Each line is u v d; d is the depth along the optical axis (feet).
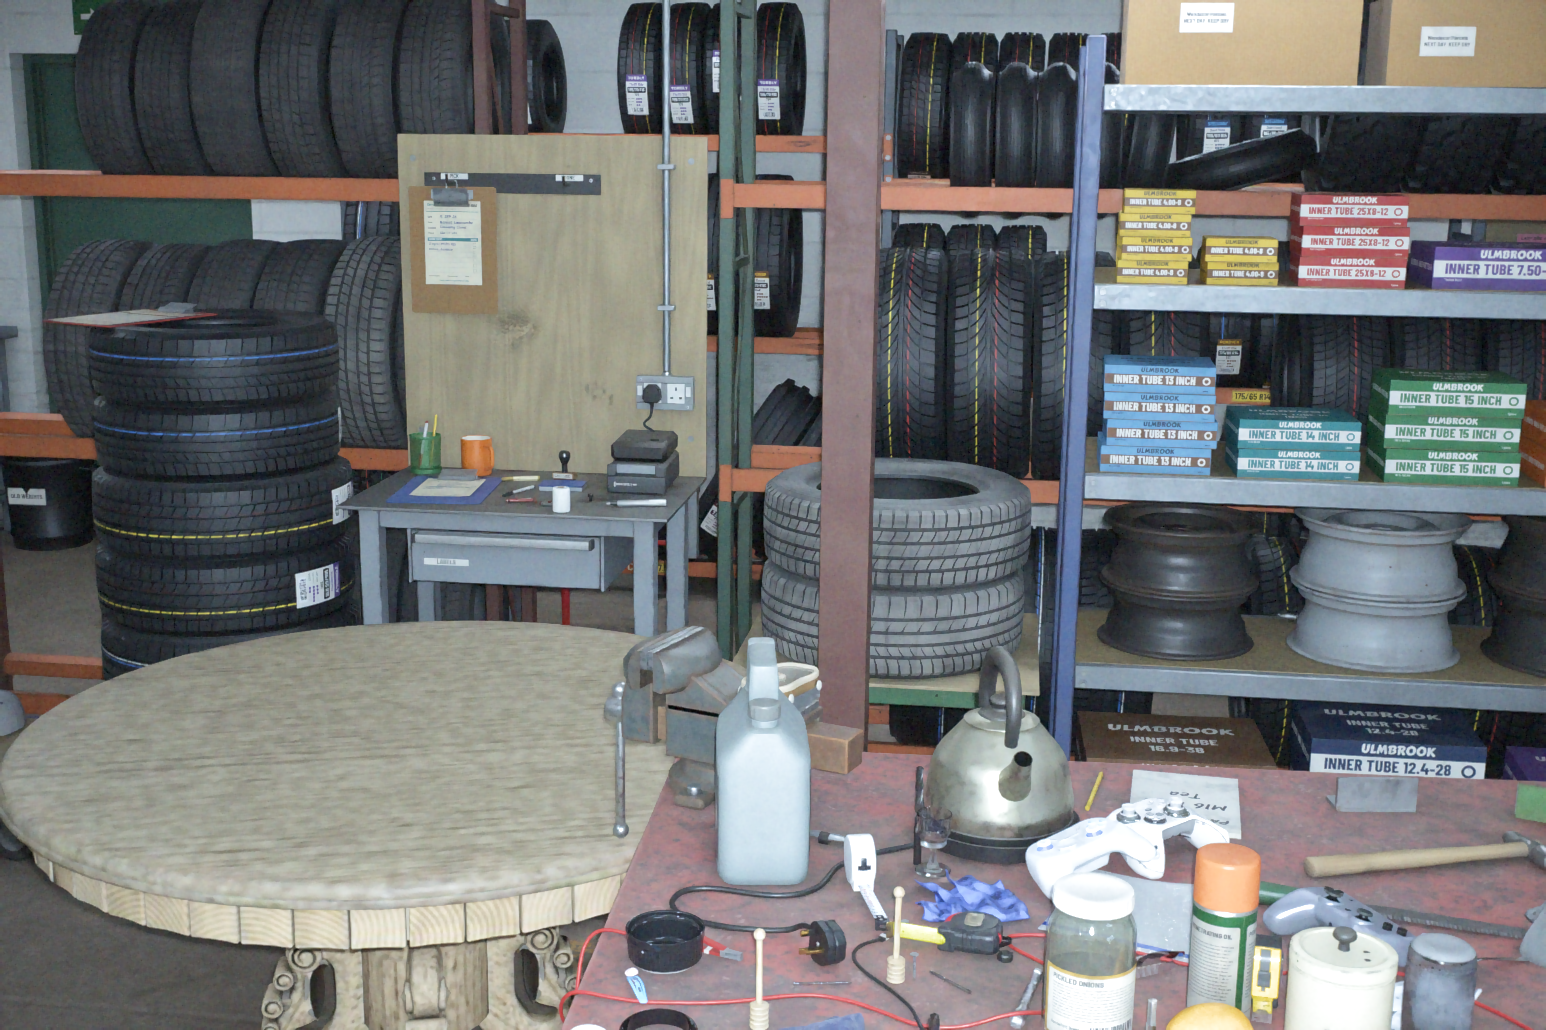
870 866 7.108
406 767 9.923
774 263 21.281
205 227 25.366
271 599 13.701
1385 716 13.577
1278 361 16.097
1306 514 13.680
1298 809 8.043
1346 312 12.272
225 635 13.681
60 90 25.250
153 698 11.072
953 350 14.785
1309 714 13.606
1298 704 13.843
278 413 13.570
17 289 25.447
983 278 14.967
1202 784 8.277
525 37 16.324
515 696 11.182
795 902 7.021
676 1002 6.184
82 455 16.520
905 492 14.564
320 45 15.246
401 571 16.238
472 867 8.592
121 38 15.539
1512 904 7.068
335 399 14.239
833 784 8.293
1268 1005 6.158
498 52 16.311
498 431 15.082
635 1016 6.006
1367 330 14.356
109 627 14.033
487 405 15.048
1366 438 14.494
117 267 16.162
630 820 9.195
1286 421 12.604
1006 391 14.728
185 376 13.220
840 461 11.594
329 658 11.941
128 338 13.233
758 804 7.076
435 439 14.910
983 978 6.405
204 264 16.005
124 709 10.858
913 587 12.739
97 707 10.891
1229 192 14.527
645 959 6.397
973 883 7.119
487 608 16.252
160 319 13.909
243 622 13.638
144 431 13.359
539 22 21.870
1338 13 12.108
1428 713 13.658
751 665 7.203
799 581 13.106
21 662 18.347
